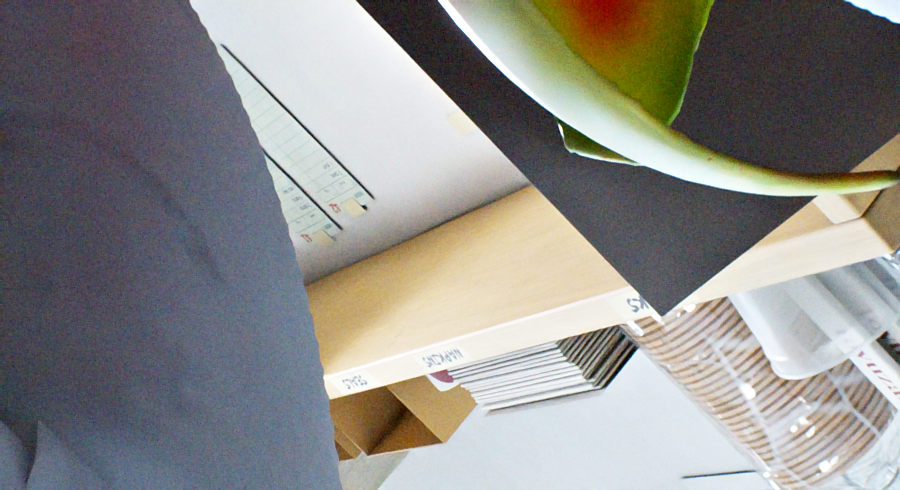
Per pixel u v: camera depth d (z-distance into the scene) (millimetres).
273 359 54
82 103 50
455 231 1348
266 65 1421
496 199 1336
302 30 1336
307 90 1406
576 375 1091
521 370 1141
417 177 1395
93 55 52
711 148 252
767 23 244
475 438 1738
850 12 242
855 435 1017
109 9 55
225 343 51
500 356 1146
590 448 1572
